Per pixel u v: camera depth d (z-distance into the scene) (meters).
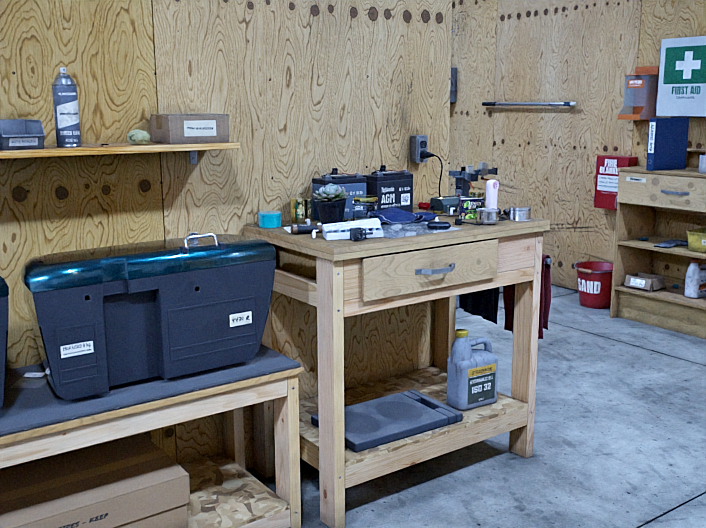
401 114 2.967
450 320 3.171
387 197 2.828
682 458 2.906
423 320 3.210
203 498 2.425
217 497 2.431
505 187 5.884
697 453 2.946
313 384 2.933
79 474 2.221
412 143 3.002
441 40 3.022
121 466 2.269
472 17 5.946
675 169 4.474
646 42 4.785
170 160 2.459
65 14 2.206
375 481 2.739
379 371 3.115
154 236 2.469
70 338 1.956
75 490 2.130
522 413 2.852
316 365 2.927
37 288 1.887
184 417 2.121
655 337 4.390
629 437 3.089
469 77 6.050
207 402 2.155
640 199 4.502
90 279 1.961
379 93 2.891
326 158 2.801
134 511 2.142
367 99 2.863
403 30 2.908
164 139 2.291
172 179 2.473
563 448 2.993
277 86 2.637
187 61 2.438
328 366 2.329
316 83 2.725
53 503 2.061
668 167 4.447
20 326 2.274
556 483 2.719
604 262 5.152
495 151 5.922
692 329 4.407
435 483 2.723
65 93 2.096
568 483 2.719
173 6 2.383
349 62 2.791
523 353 2.852
